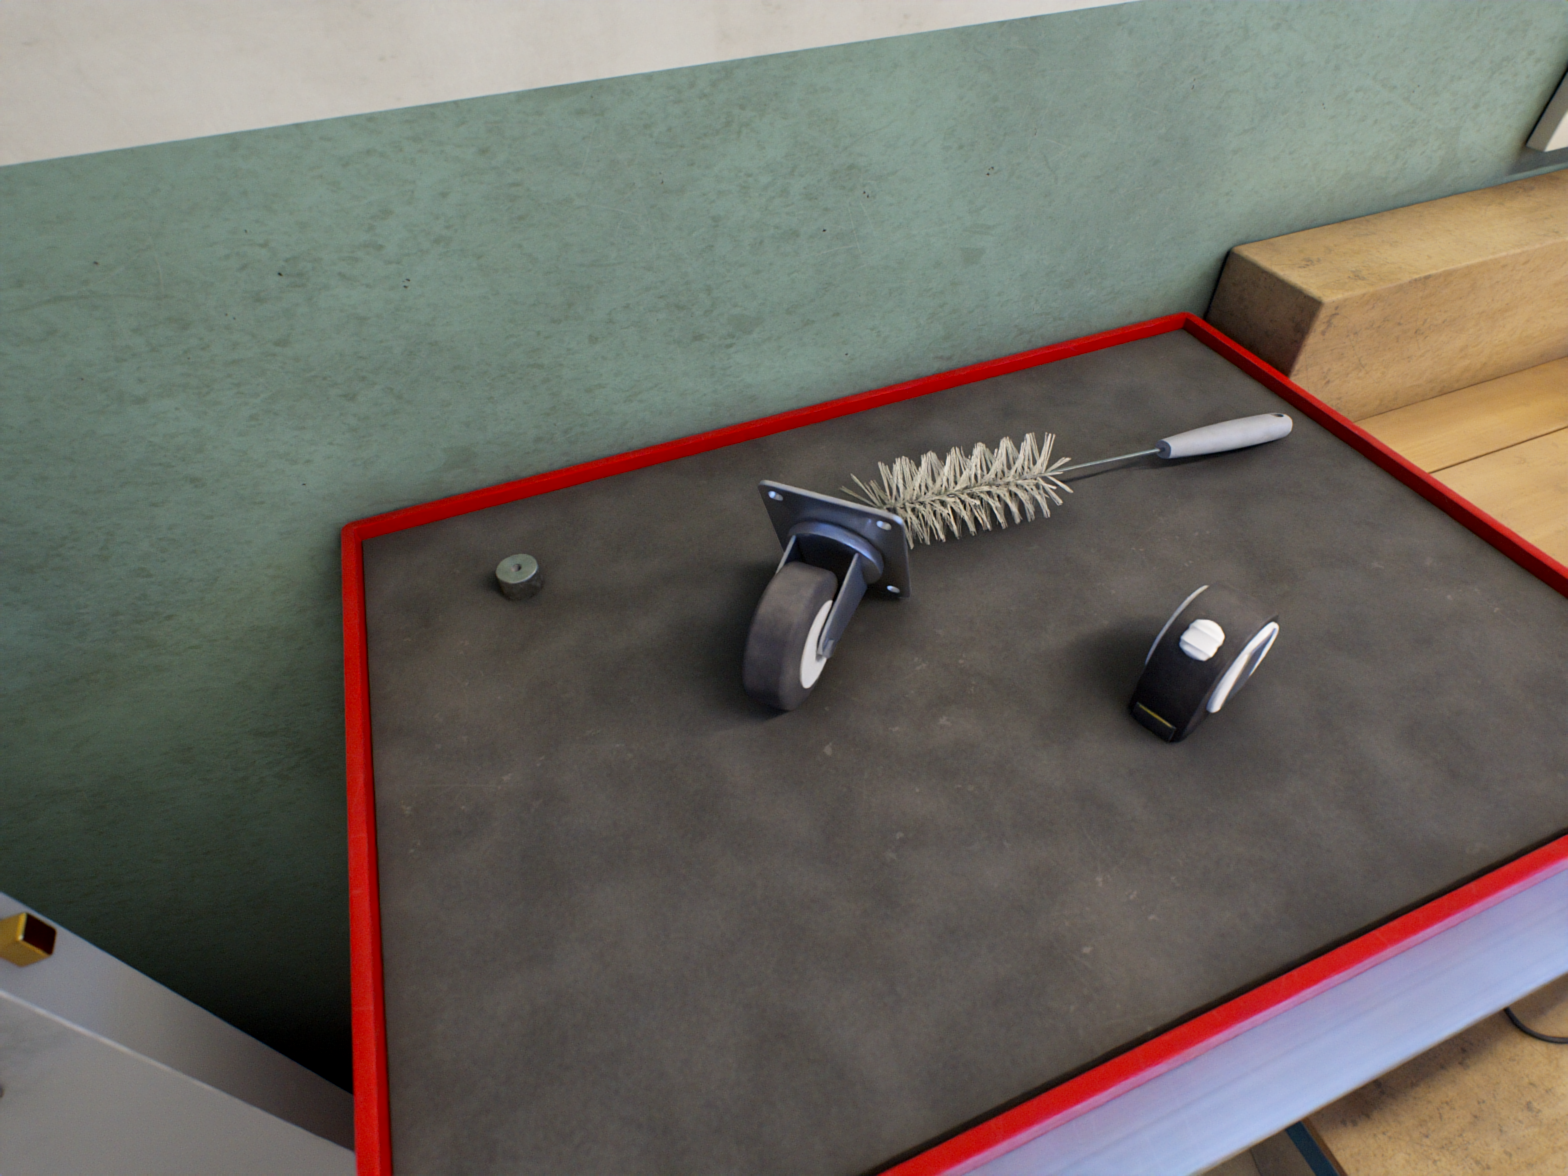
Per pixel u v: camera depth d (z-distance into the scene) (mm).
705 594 505
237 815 694
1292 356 645
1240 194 640
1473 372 750
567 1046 336
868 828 398
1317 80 595
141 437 465
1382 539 521
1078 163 568
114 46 355
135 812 651
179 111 377
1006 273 609
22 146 366
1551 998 1032
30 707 554
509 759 430
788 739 433
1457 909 354
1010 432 608
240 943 815
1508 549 508
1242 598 406
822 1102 320
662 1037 338
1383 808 397
